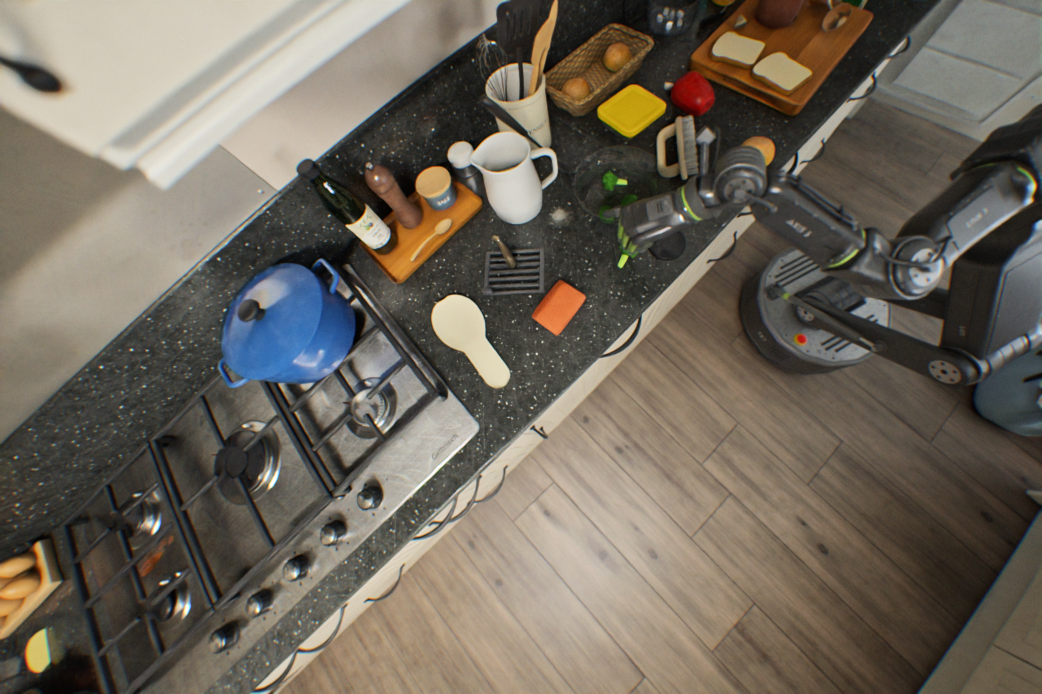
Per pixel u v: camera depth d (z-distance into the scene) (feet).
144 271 1.726
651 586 4.072
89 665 1.890
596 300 2.170
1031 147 1.354
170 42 0.594
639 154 2.471
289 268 1.934
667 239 2.200
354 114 1.994
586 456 4.669
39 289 1.452
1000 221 1.437
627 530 4.312
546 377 2.067
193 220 1.745
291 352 1.757
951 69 4.190
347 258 2.554
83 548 2.140
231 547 1.985
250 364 1.760
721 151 2.386
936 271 1.401
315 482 1.906
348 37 0.847
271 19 0.676
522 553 4.397
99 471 2.239
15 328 1.473
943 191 1.577
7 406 1.637
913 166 5.274
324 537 1.840
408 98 2.114
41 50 0.497
